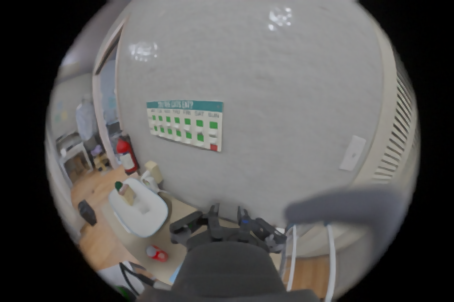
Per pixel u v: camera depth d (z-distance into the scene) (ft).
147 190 1.699
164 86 1.036
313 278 1.079
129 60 1.035
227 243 0.183
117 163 5.286
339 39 0.351
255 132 0.945
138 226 1.039
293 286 1.087
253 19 0.535
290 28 0.489
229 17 0.567
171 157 1.470
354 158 0.674
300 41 0.518
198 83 0.916
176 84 0.984
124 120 1.670
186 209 1.767
